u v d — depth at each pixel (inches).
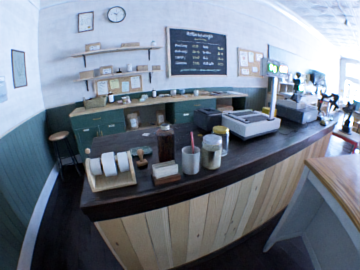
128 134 40.56
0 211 25.20
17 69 44.22
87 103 75.21
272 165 31.08
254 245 40.79
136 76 90.87
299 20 117.74
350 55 159.15
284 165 35.03
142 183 22.36
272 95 32.69
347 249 13.47
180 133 39.87
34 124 61.52
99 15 69.62
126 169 21.81
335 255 16.26
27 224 37.16
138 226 23.63
